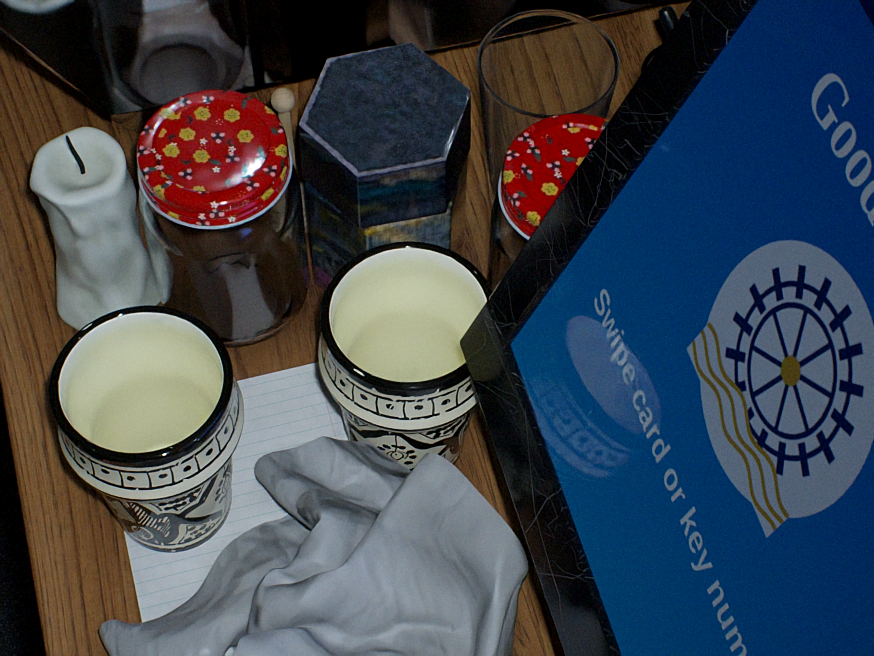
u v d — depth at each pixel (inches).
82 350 29.64
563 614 26.02
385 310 31.69
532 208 30.33
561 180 30.78
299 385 34.22
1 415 78.90
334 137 31.22
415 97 31.68
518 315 27.24
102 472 28.84
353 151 31.05
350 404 30.05
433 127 31.29
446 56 39.02
